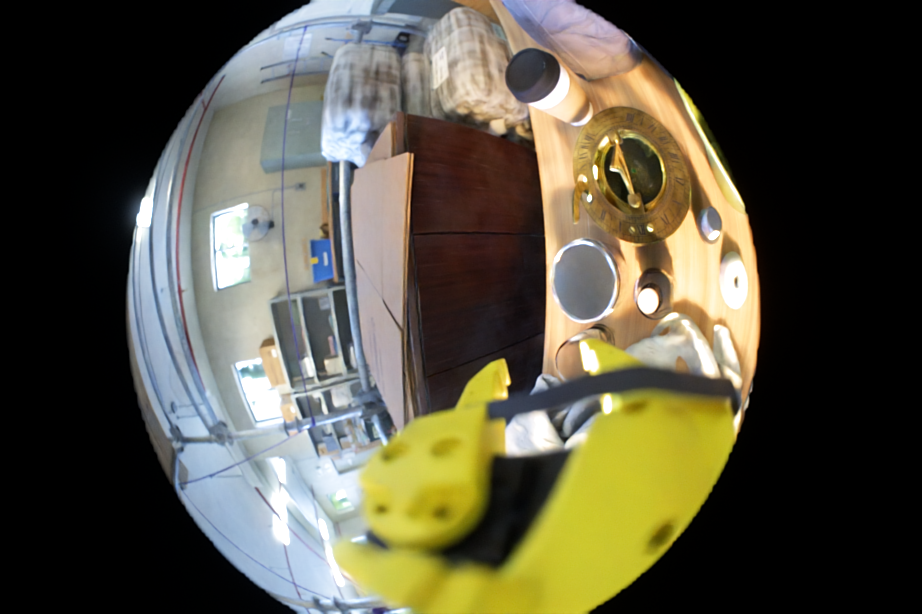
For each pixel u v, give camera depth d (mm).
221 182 1935
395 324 509
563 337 286
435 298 508
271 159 2019
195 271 1950
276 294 2781
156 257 897
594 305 196
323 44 1393
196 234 1856
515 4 78
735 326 72
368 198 582
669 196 105
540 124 237
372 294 685
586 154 161
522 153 582
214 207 1968
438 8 630
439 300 514
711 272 101
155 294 486
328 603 235
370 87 557
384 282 545
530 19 94
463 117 600
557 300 234
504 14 169
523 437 296
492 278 583
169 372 1083
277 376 2551
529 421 301
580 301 210
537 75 124
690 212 110
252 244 2463
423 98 672
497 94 461
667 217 113
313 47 1365
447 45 417
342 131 571
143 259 575
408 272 475
